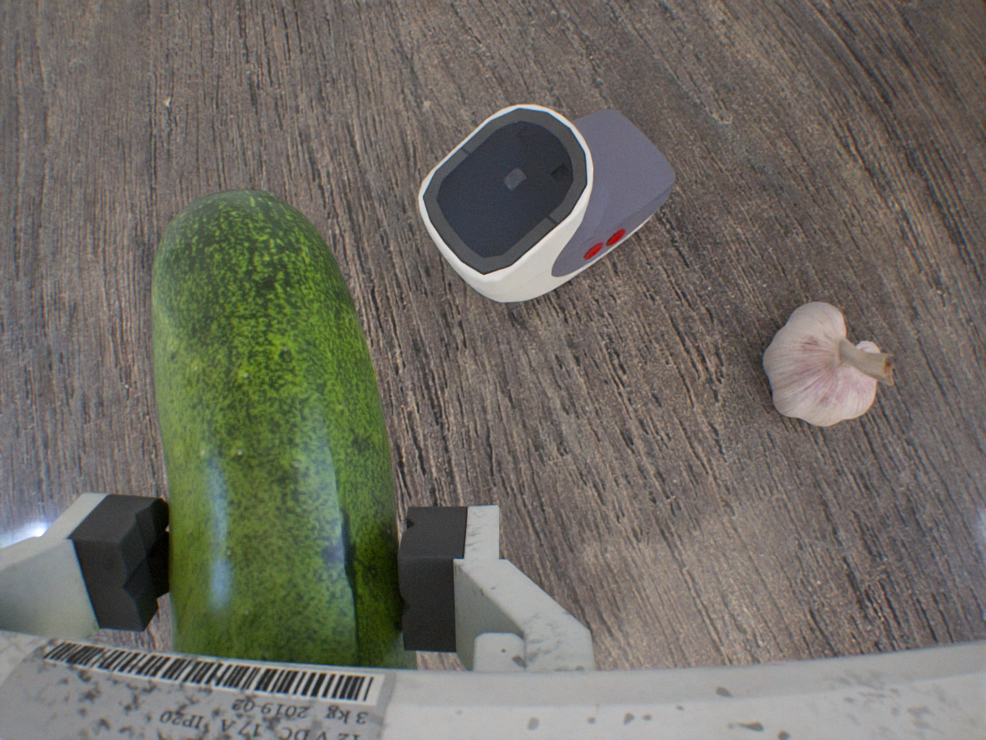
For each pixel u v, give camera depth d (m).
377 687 0.063
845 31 0.389
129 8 0.464
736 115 0.381
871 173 0.362
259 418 0.104
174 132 0.425
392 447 0.354
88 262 0.407
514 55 0.408
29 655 0.063
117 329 0.392
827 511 0.320
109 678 0.061
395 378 0.363
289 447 0.104
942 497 0.313
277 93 0.422
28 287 0.409
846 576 0.310
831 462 0.326
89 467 0.371
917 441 0.322
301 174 0.404
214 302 0.111
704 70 0.391
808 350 0.304
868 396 0.302
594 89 0.396
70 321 0.398
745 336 0.347
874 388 0.305
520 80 0.403
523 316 0.364
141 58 0.448
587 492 0.337
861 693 0.059
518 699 0.062
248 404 0.104
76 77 0.452
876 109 0.372
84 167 0.428
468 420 0.353
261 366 0.107
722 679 0.063
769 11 0.398
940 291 0.340
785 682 0.062
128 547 0.103
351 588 0.102
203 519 0.102
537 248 0.292
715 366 0.345
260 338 0.109
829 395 0.300
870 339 0.339
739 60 0.390
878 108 0.372
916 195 0.356
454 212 0.306
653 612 0.318
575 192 0.286
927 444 0.321
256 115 0.420
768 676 0.063
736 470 0.331
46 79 0.457
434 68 0.413
